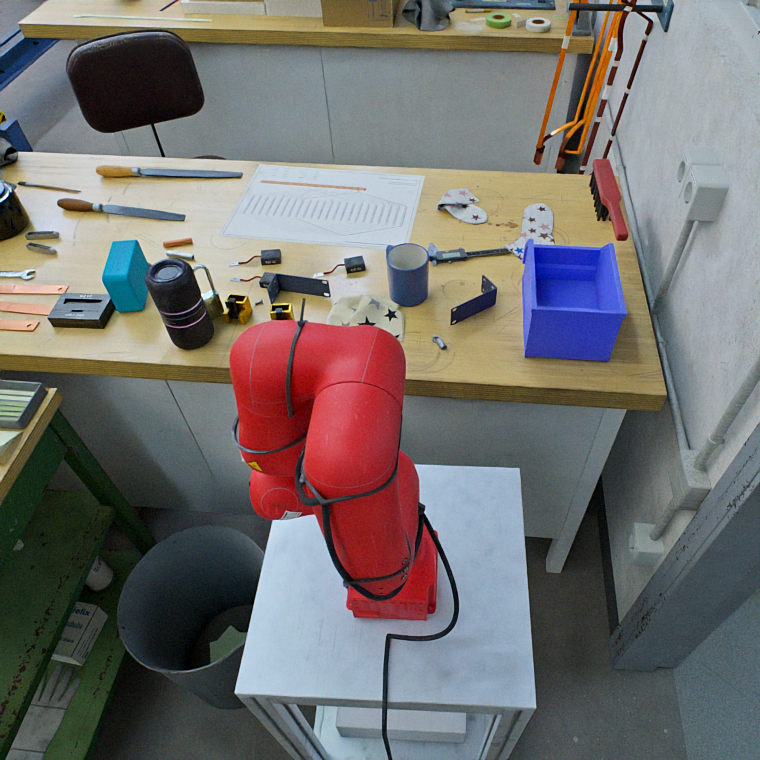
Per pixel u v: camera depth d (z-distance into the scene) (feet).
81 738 4.467
